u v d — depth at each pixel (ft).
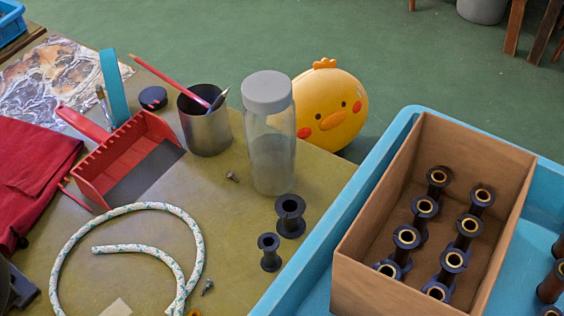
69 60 3.074
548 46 6.992
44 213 2.270
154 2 8.121
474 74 6.550
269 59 6.890
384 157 1.770
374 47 6.998
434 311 1.251
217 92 2.423
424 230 1.694
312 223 2.183
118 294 1.982
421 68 6.656
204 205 2.270
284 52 6.985
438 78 6.507
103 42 7.411
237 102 6.323
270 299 1.414
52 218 2.249
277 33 7.308
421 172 1.885
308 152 2.459
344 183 2.322
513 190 1.675
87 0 8.364
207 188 2.335
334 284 1.454
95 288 2.001
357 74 6.604
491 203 1.614
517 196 1.661
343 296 1.477
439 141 1.728
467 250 1.679
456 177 1.797
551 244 1.728
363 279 1.340
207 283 1.979
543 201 1.797
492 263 1.501
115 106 2.361
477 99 6.212
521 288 1.621
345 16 7.560
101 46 7.341
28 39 3.320
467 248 1.630
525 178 1.607
